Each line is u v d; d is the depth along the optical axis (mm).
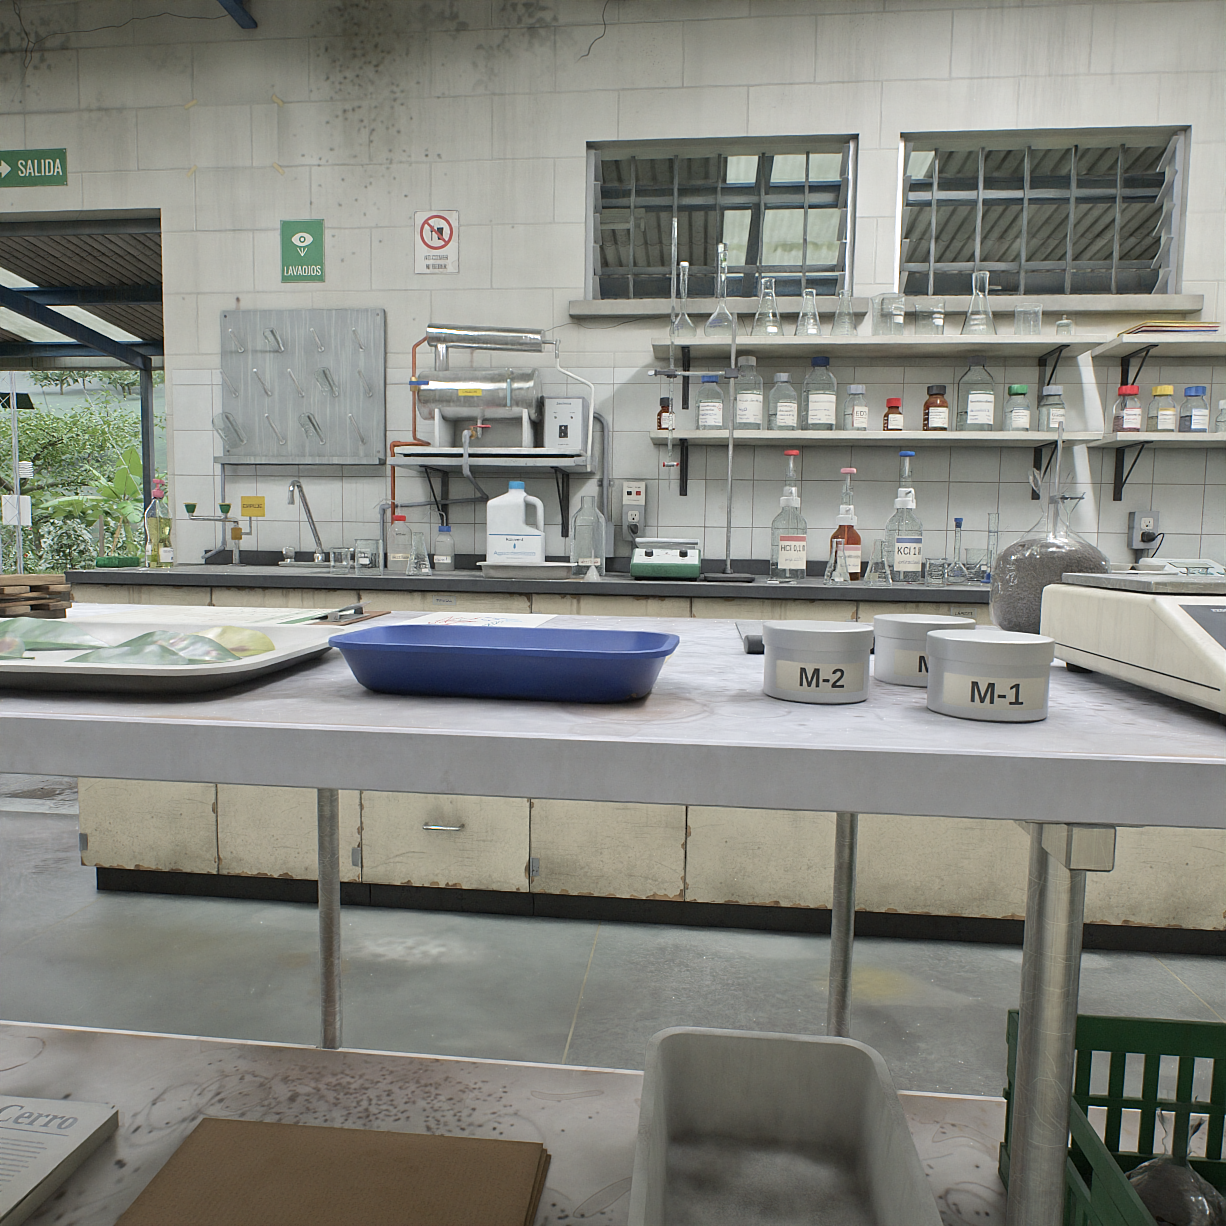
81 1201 932
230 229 2841
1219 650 506
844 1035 1148
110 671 523
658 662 548
